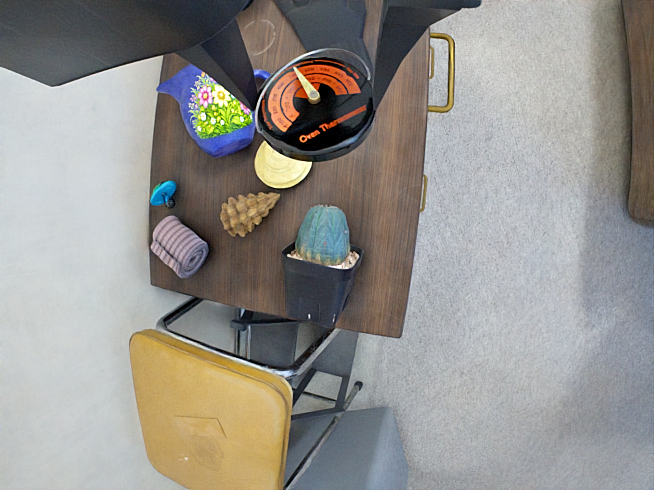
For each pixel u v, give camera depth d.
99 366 0.553
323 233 0.395
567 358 0.885
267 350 0.885
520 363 0.936
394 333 0.463
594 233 0.813
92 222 0.522
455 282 0.965
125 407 0.621
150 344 0.499
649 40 0.503
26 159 0.370
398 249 0.445
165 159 0.531
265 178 0.452
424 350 1.022
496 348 0.954
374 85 0.139
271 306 0.512
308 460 0.696
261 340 0.886
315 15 0.408
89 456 0.503
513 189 0.876
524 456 0.965
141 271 0.664
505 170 0.874
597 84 0.735
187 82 0.391
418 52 0.395
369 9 0.401
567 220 0.837
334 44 0.412
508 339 0.939
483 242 0.925
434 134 0.918
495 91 0.843
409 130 0.417
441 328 0.997
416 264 0.992
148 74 0.580
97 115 0.487
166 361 0.486
